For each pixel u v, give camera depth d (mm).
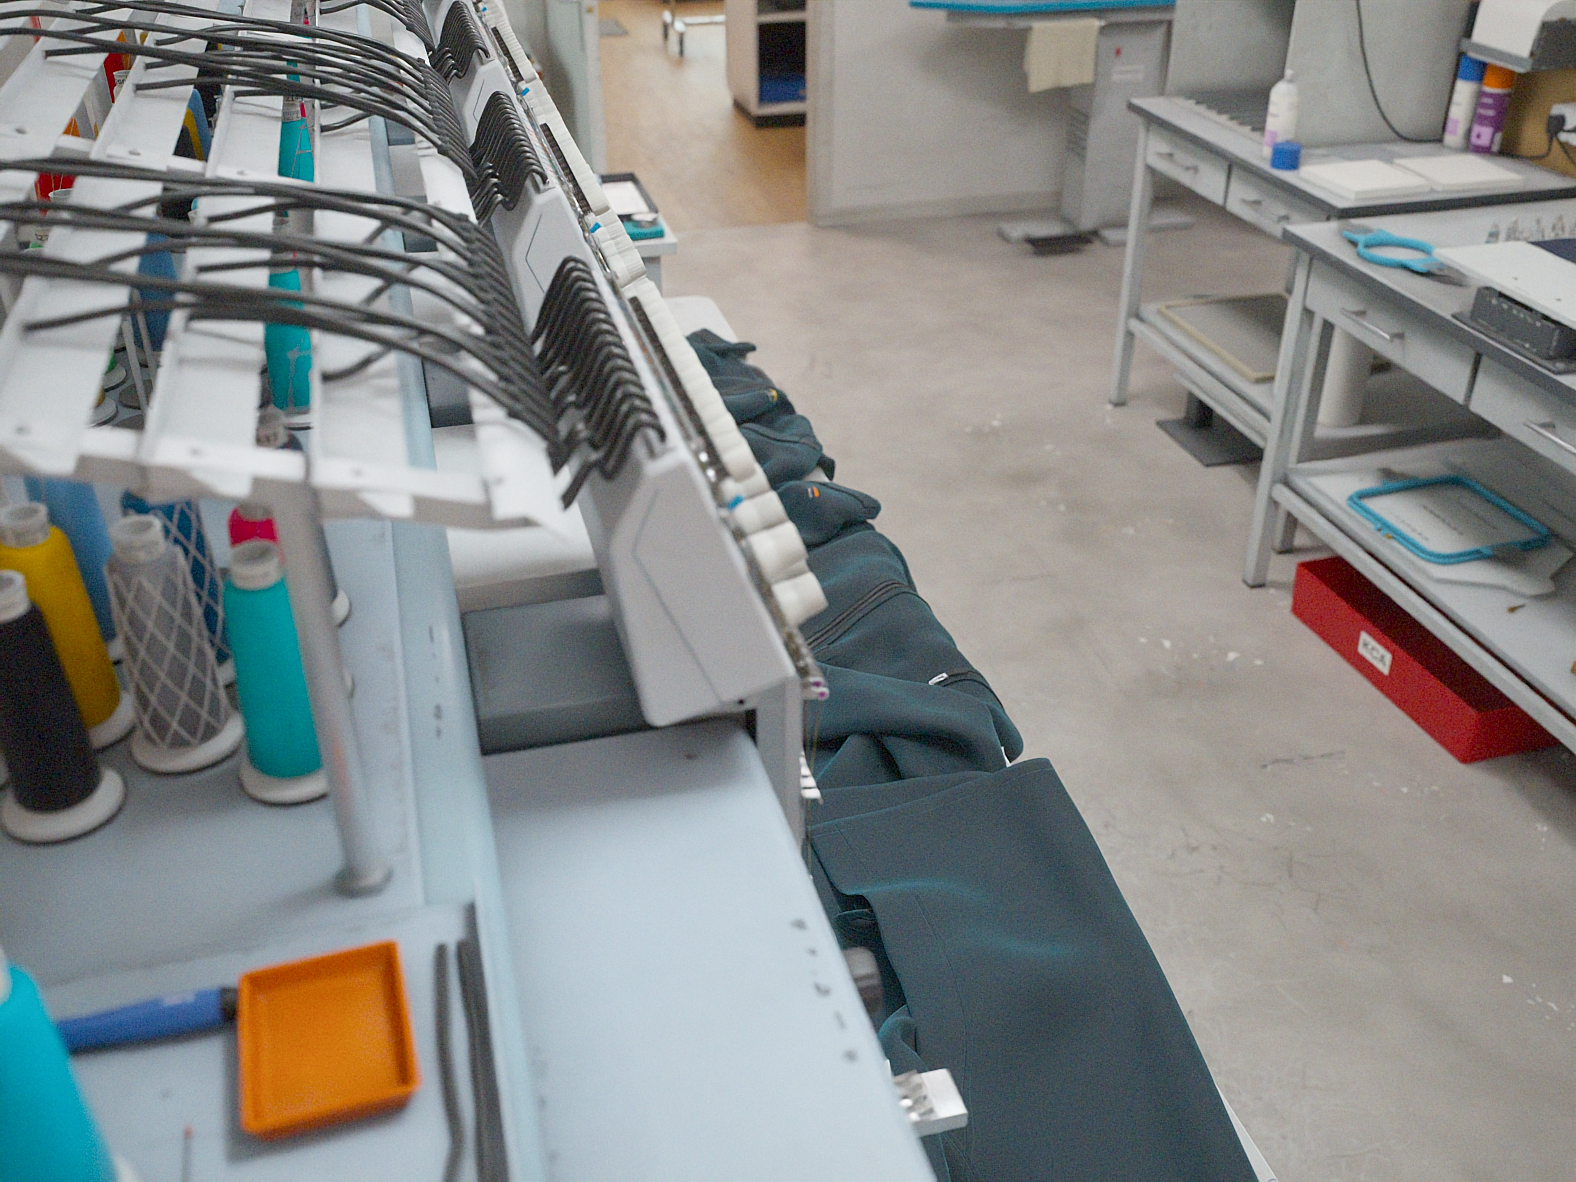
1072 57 5287
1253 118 3874
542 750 845
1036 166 6113
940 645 1810
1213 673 3274
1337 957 2542
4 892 685
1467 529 3181
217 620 814
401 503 582
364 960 637
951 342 4928
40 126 877
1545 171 3469
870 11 5631
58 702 697
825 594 1896
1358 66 3572
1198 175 3842
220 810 735
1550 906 2647
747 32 7124
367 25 2486
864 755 1630
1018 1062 1258
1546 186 3366
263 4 1386
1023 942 1386
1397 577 3541
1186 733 3086
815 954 708
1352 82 3589
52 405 576
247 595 691
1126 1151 1210
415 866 700
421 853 714
